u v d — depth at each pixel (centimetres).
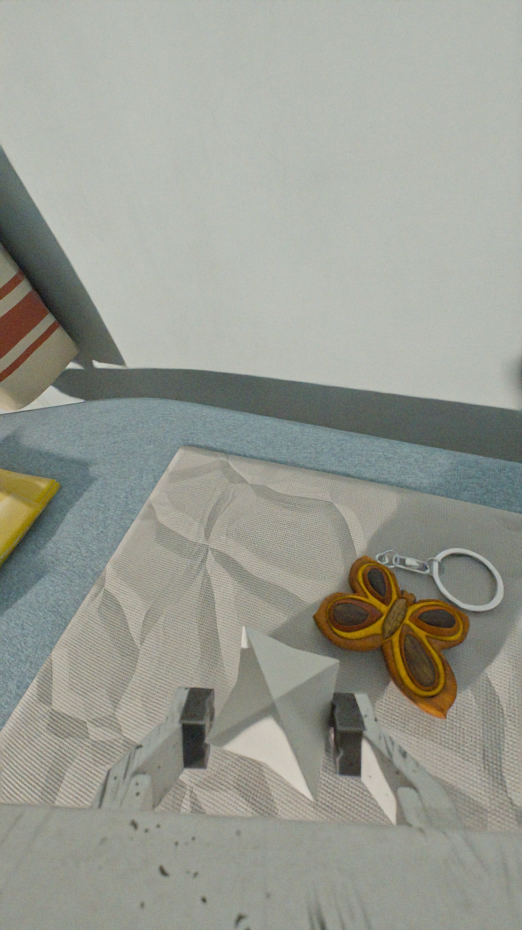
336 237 18.4
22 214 26.6
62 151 21.0
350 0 12.0
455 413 24.6
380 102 13.7
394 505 17.9
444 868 6.2
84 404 30.4
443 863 6.3
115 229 24.1
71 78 17.6
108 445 26.1
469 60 11.9
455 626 13.1
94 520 21.7
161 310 28.8
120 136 18.9
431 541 16.3
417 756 11.8
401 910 5.7
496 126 12.9
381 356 23.3
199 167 18.5
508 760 11.3
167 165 19.1
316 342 24.7
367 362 24.2
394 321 20.9
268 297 23.3
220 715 11.2
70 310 34.4
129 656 16.0
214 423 25.1
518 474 17.6
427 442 28.2
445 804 7.9
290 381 29.2
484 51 11.7
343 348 24.1
